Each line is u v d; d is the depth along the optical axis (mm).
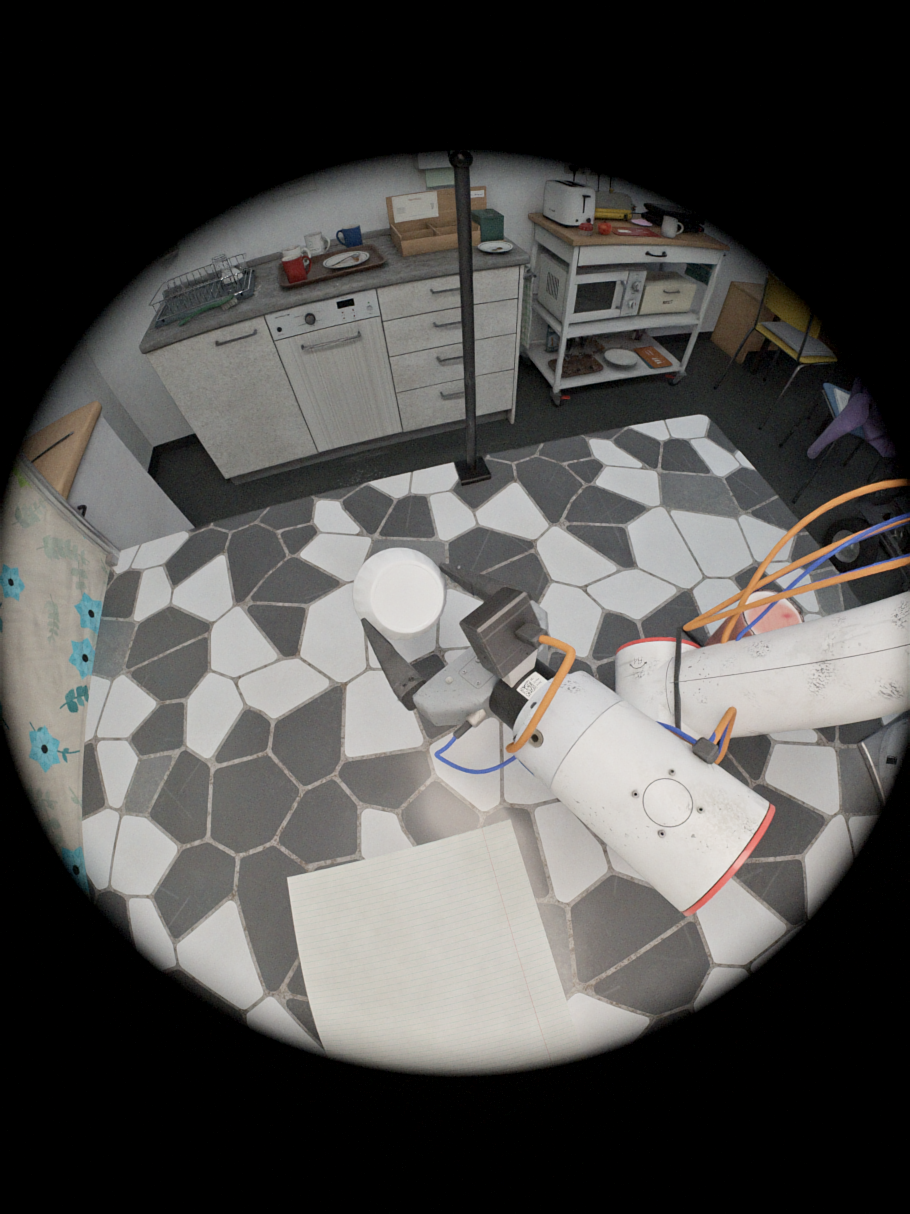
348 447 2128
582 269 1751
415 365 1785
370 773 529
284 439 1912
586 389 2358
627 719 237
